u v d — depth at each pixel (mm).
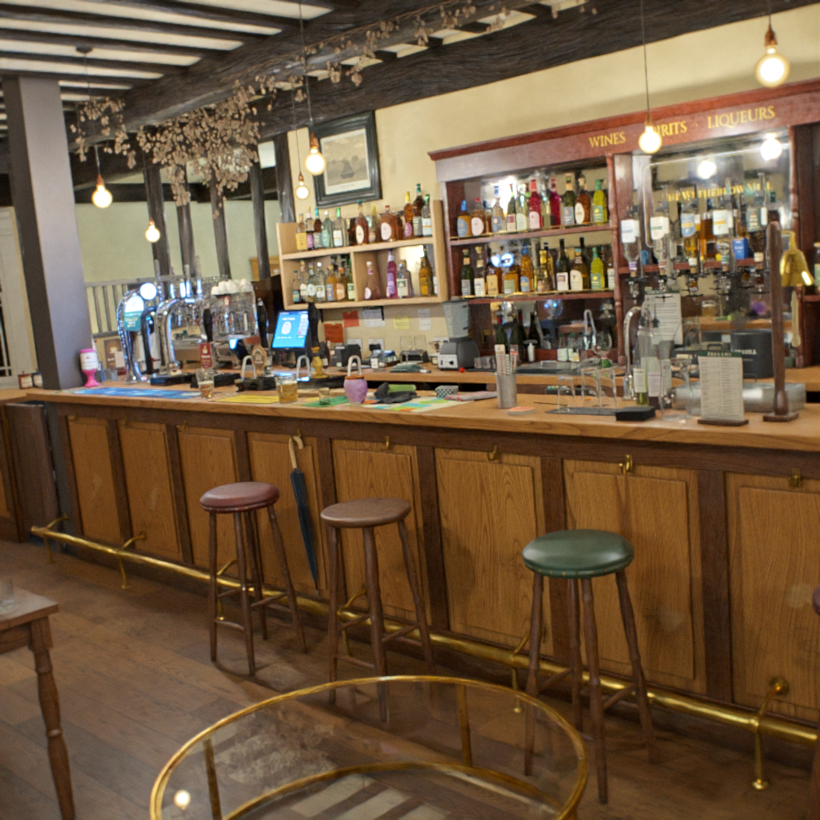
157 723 3772
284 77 5712
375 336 6918
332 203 6949
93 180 9133
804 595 2941
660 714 3368
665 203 4946
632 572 3359
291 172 7250
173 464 5273
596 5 5272
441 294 6114
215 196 7951
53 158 6032
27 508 6697
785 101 4475
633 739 3324
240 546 4131
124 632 4822
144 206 11409
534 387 5268
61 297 6110
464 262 6065
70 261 6143
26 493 6667
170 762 2738
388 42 5068
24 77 5870
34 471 6508
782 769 3040
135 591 5470
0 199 10142
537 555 2969
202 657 4411
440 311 6456
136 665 4380
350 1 4993
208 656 4417
